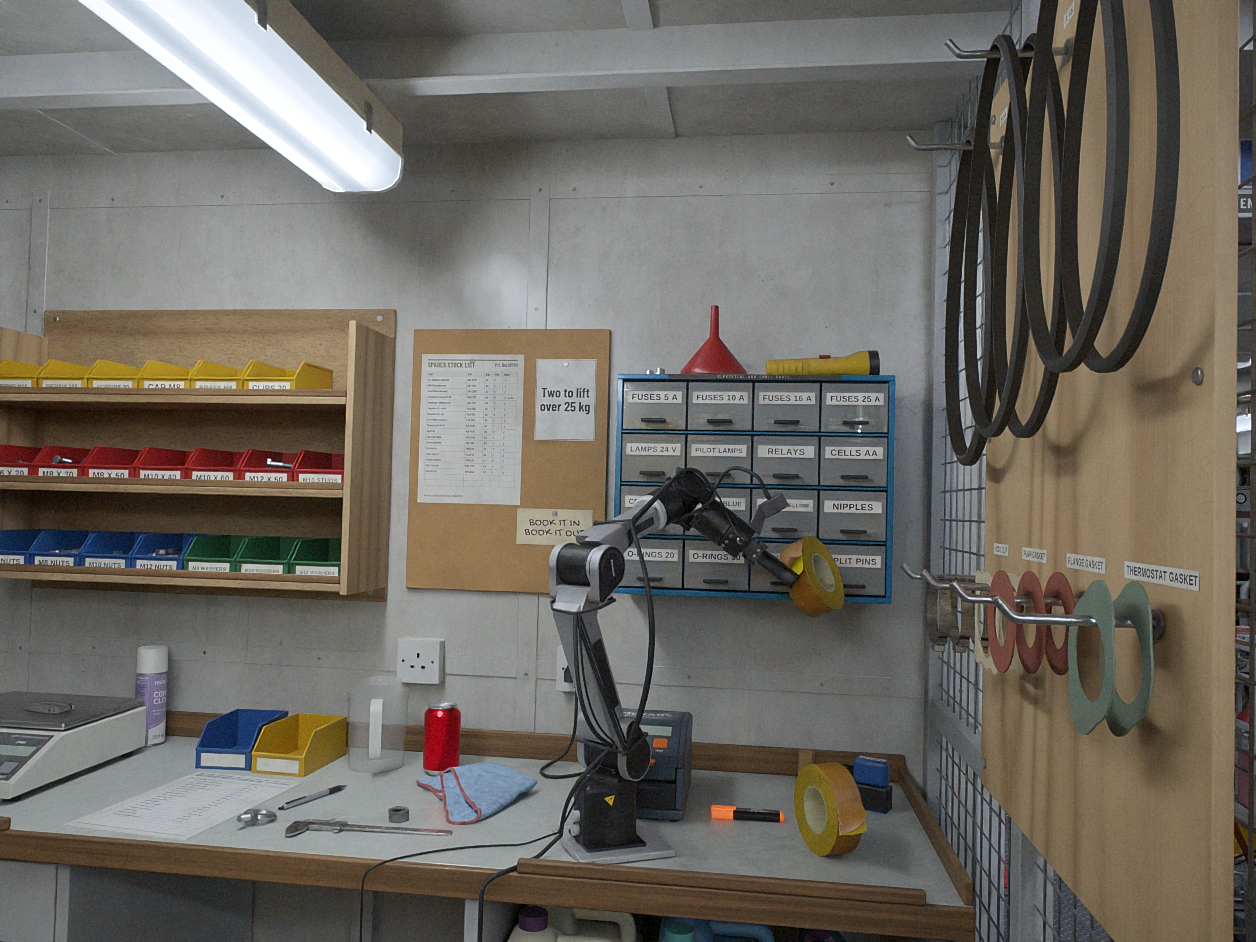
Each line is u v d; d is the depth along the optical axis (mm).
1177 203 657
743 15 1379
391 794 1576
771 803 1580
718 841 1393
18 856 1353
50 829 1372
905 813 1546
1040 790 933
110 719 1692
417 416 1879
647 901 1227
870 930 1188
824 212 1794
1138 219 724
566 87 1452
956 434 1190
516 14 1393
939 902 1195
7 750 1537
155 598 1956
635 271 1840
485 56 1453
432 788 1586
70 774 1596
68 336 1986
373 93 1491
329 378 1887
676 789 1470
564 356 1842
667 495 1439
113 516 1958
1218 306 599
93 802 1496
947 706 1632
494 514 1850
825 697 1764
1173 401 656
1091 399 816
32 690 1988
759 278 1806
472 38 1457
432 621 1873
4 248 2032
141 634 1958
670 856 1322
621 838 1334
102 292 1996
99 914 1444
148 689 1833
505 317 1873
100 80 1542
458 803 1517
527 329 1854
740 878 1213
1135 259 728
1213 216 605
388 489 1879
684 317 1824
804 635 1773
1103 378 789
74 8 1408
